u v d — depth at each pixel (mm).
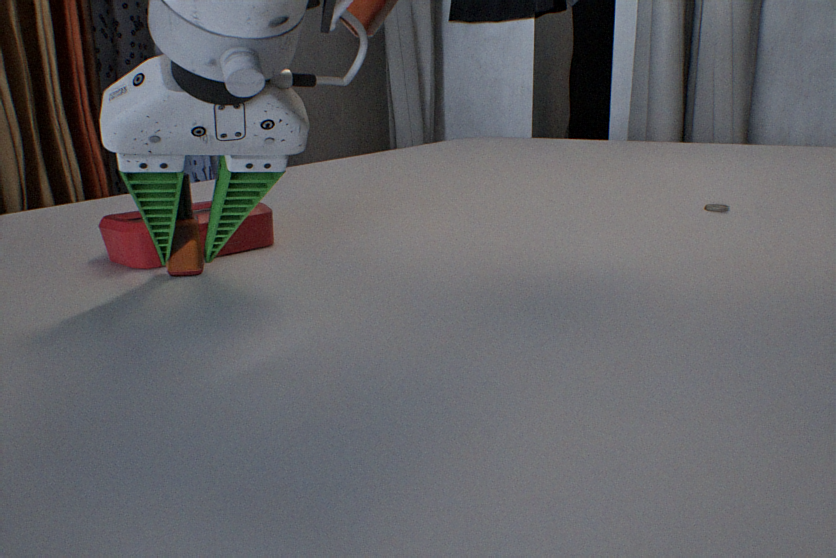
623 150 1394
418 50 2846
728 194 889
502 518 250
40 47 1236
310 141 2690
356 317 460
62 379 372
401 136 2815
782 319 444
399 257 608
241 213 524
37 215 819
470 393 348
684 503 257
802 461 284
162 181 470
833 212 769
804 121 2459
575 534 241
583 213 784
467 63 3006
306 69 2624
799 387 350
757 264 570
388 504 260
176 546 238
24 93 1209
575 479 274
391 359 391
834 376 361
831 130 2427
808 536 238
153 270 579
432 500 262
